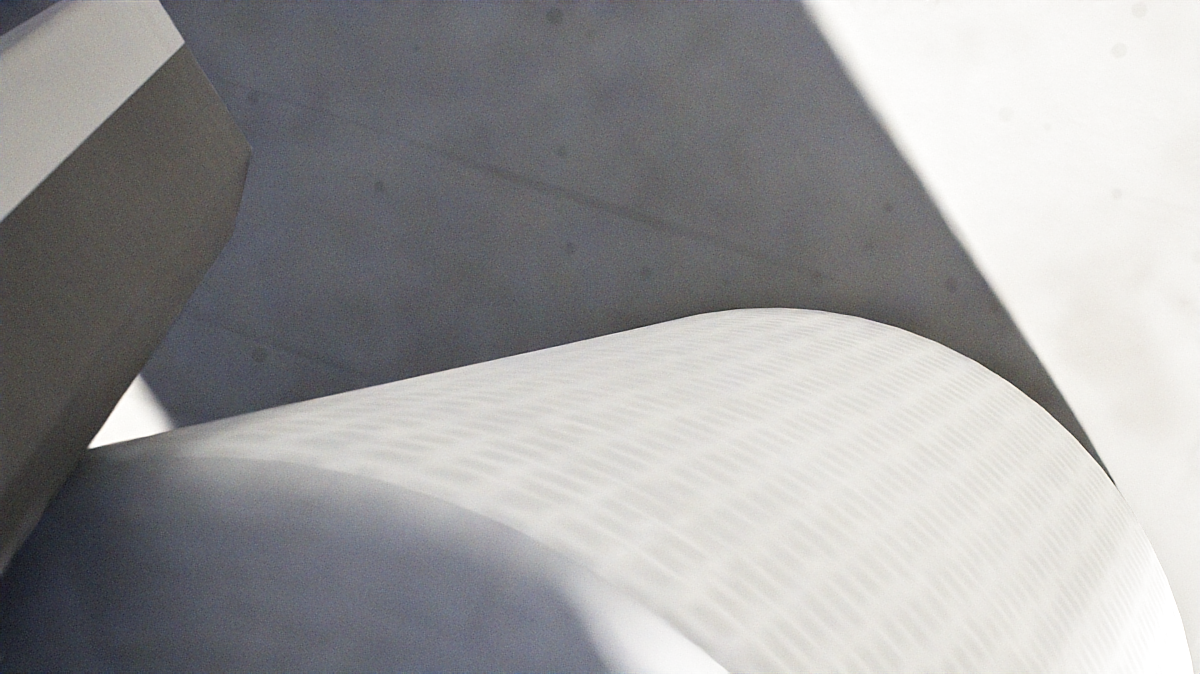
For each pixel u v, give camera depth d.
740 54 0.139
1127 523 0.127
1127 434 0.135
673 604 0.065
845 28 0.138
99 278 0.064
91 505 0.068
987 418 0.118
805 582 0.075
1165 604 0.126
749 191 0.140
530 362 0.097
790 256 0.139
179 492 0.068
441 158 0.144
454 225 0.144
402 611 0.066
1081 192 0.135
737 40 0.139
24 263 0.060
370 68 0.145
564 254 0.143
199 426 0.075
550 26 0.142
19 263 0.060
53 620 0.069
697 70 0.140
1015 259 0.136
